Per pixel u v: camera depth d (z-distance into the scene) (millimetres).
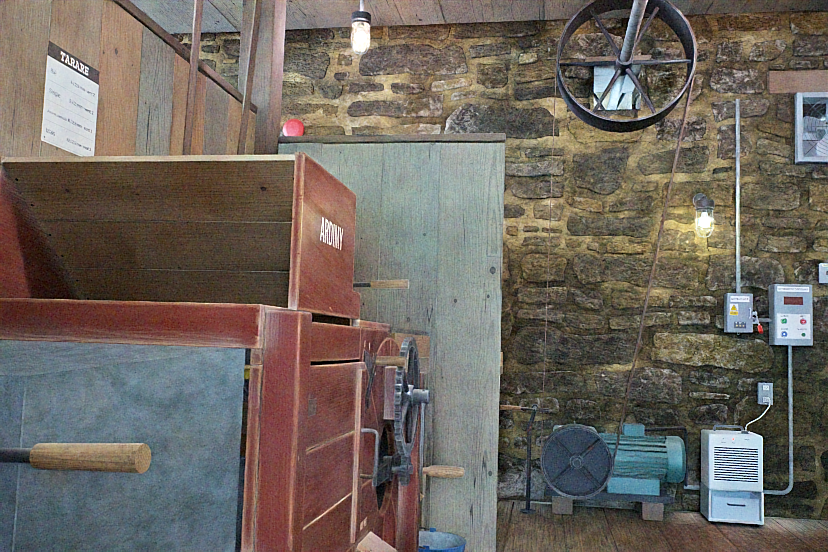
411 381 2175
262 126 3528
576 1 4986
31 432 977
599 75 5380
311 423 1396
